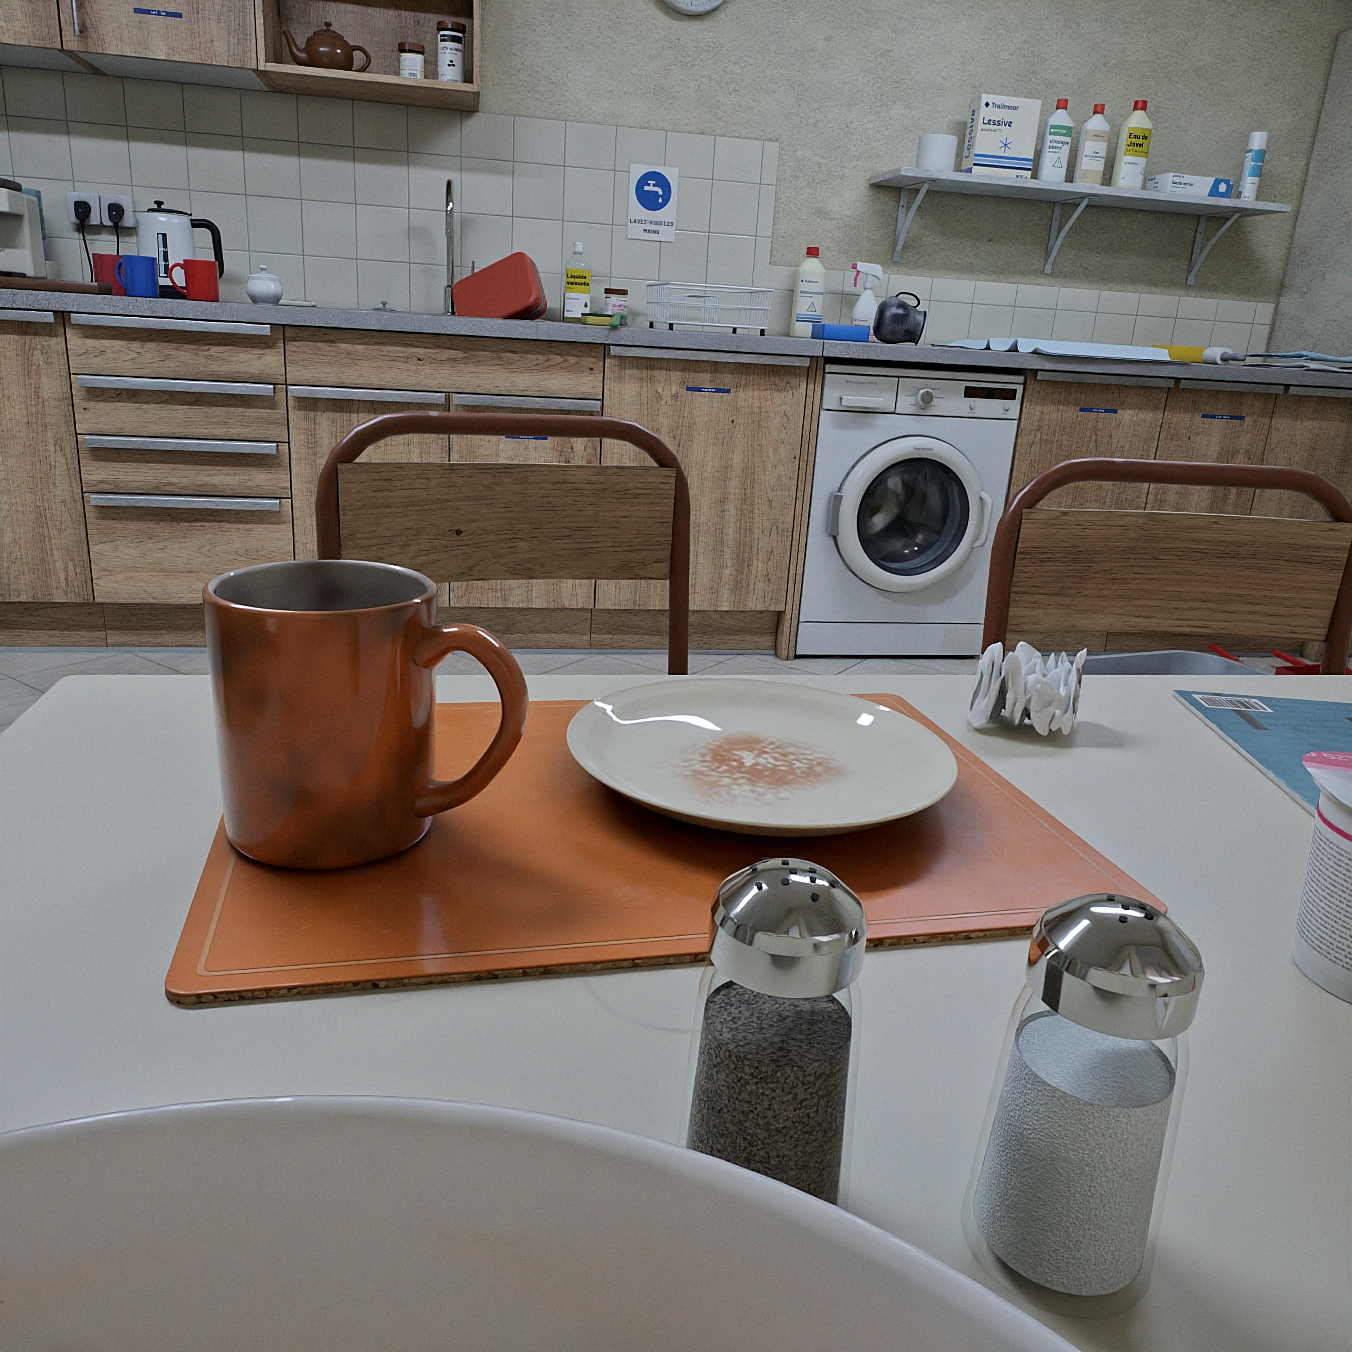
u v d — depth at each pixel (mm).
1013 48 3322
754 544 3065
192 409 2686
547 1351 152
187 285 2651
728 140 3250
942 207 3435
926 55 3283
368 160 3091
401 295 3220
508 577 1119
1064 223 3522
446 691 579
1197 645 3520
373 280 3193
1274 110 3531
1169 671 2609
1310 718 613
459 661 2999
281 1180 154
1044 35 3327
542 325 2737
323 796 368
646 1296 149
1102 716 606
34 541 2716
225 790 382
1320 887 353
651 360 2852
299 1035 302
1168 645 3499
